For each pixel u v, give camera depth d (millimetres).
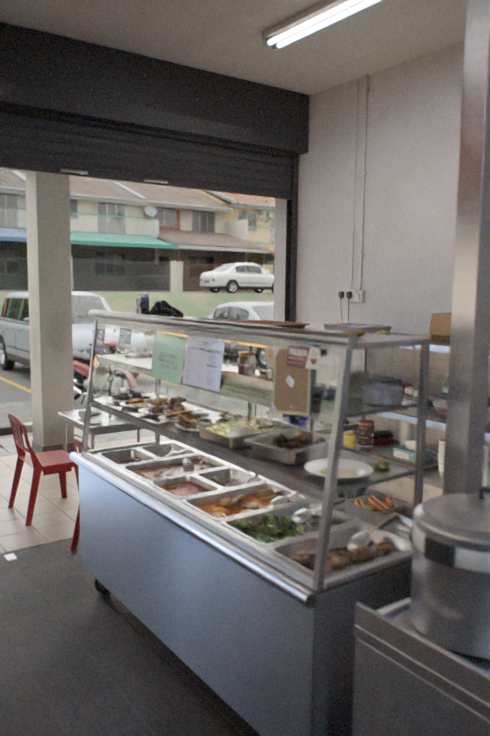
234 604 2510
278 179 5309
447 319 3808
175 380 2971
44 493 5711
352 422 5029
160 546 3000
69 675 3057
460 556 1797
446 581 1833
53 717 2759
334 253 5141
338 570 2350
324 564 2127
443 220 4276
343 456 2572
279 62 4499
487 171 2182
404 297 4586
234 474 3532
